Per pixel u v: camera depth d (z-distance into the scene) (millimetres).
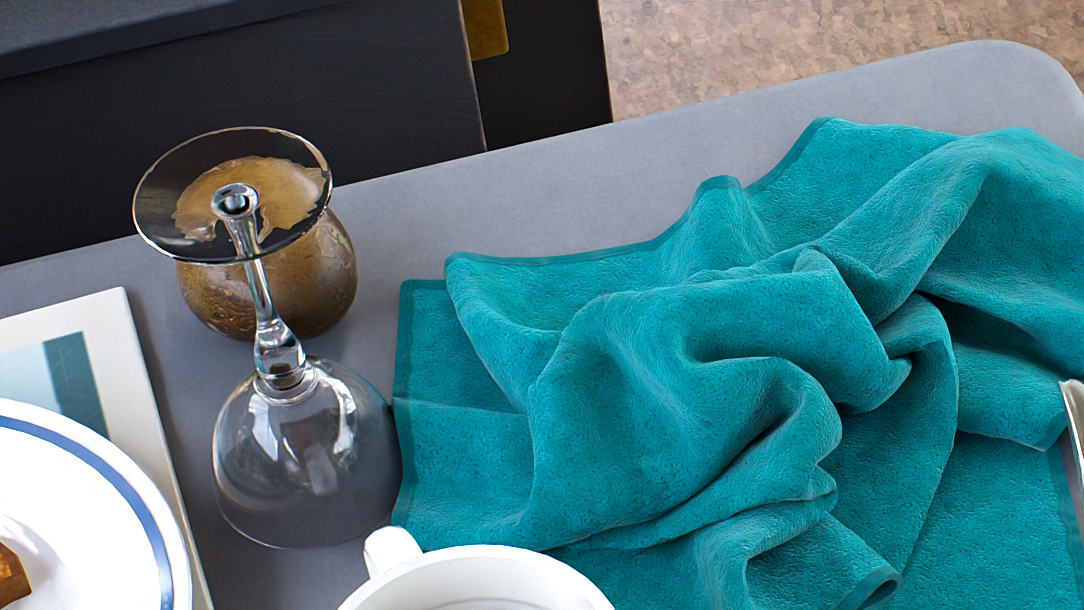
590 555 802
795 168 922
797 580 776
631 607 787
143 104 1241
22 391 854
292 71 1256
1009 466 823
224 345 873
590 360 806
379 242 906
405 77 1281
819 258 821
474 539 792
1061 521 806
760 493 779
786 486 777
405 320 875
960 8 2117
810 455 781
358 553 808
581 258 894
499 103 1803
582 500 787
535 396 795
